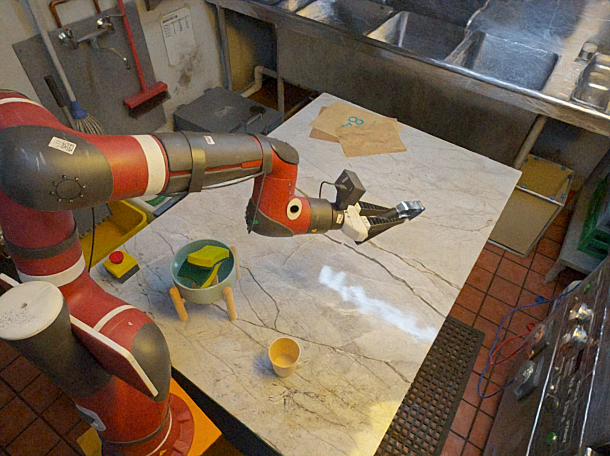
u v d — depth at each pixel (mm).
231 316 1121
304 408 1000
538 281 2195
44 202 482
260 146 713
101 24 1904
